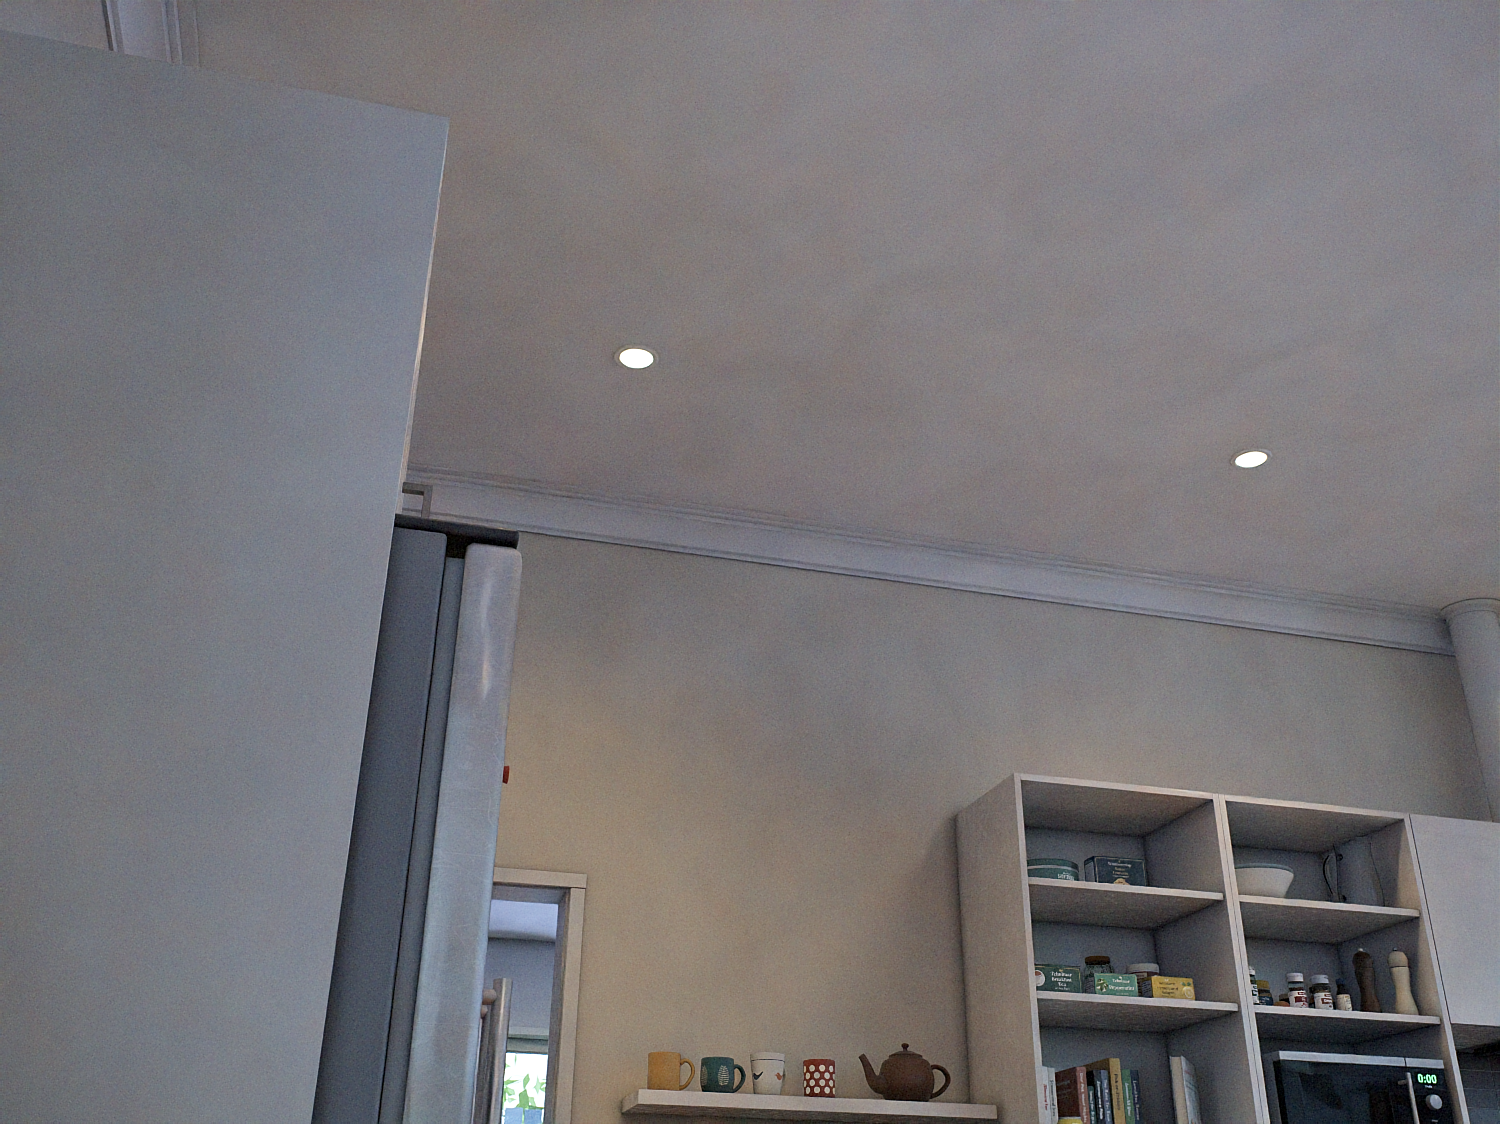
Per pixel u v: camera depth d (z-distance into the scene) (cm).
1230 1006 368.7
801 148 290.8
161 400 145.2
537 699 395.9
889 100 278.9
